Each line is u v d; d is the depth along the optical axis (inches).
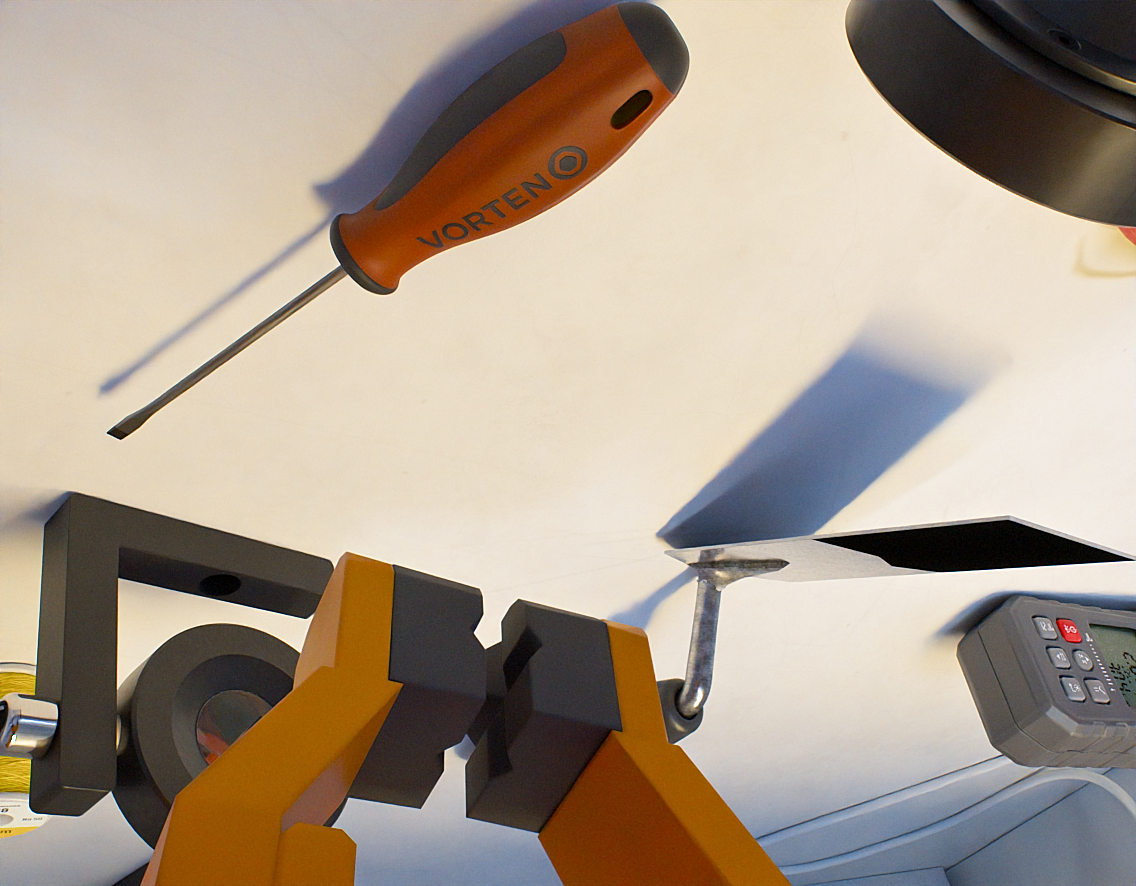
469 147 7.96
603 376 11.60
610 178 9.54
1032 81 5.48
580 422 12.12
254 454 11.25
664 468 13.20
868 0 6.19
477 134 7.91
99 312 9.36
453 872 23.02
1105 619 18.90
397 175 8.43
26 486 10.83
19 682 13.07
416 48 8.15
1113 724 17.33
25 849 17.26
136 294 9.31
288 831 3.31
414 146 8.81
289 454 11.38
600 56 7.68
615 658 4.62
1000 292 12.08
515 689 4.45
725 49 8.79
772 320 11.53
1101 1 5.73
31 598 12.26
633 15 7.70
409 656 4.13
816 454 13.75
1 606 12.24
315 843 3.32
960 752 24.83
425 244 8.50
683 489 13.66
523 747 4.33
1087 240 11.73
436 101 8.54
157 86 7.90
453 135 8.01
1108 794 29.03
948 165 10.38
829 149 9.87
